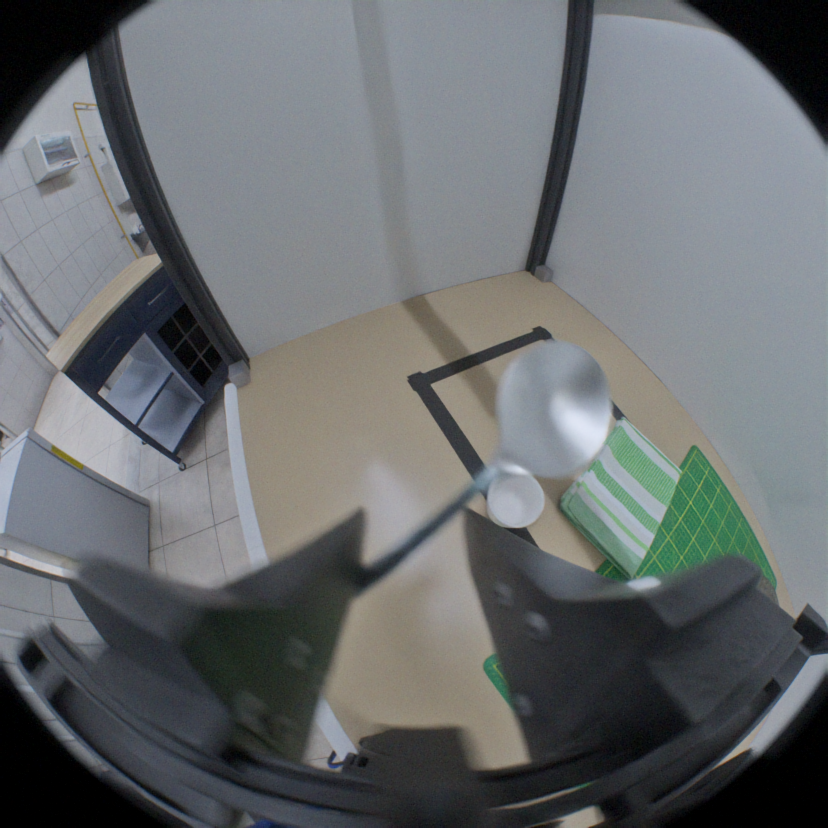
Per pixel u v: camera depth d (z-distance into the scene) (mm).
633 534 332
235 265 399
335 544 64
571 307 649
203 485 1213
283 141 278
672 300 412
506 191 513
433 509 386
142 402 980
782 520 234
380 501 394
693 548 306
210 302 395
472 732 205
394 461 429
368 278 564
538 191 537
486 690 241
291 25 120
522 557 57
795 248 123
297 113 250
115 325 709
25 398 1292
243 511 382
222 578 964
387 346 566
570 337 583
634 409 471
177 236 285
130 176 167
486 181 477
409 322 607
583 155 410
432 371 526
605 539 327
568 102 319
